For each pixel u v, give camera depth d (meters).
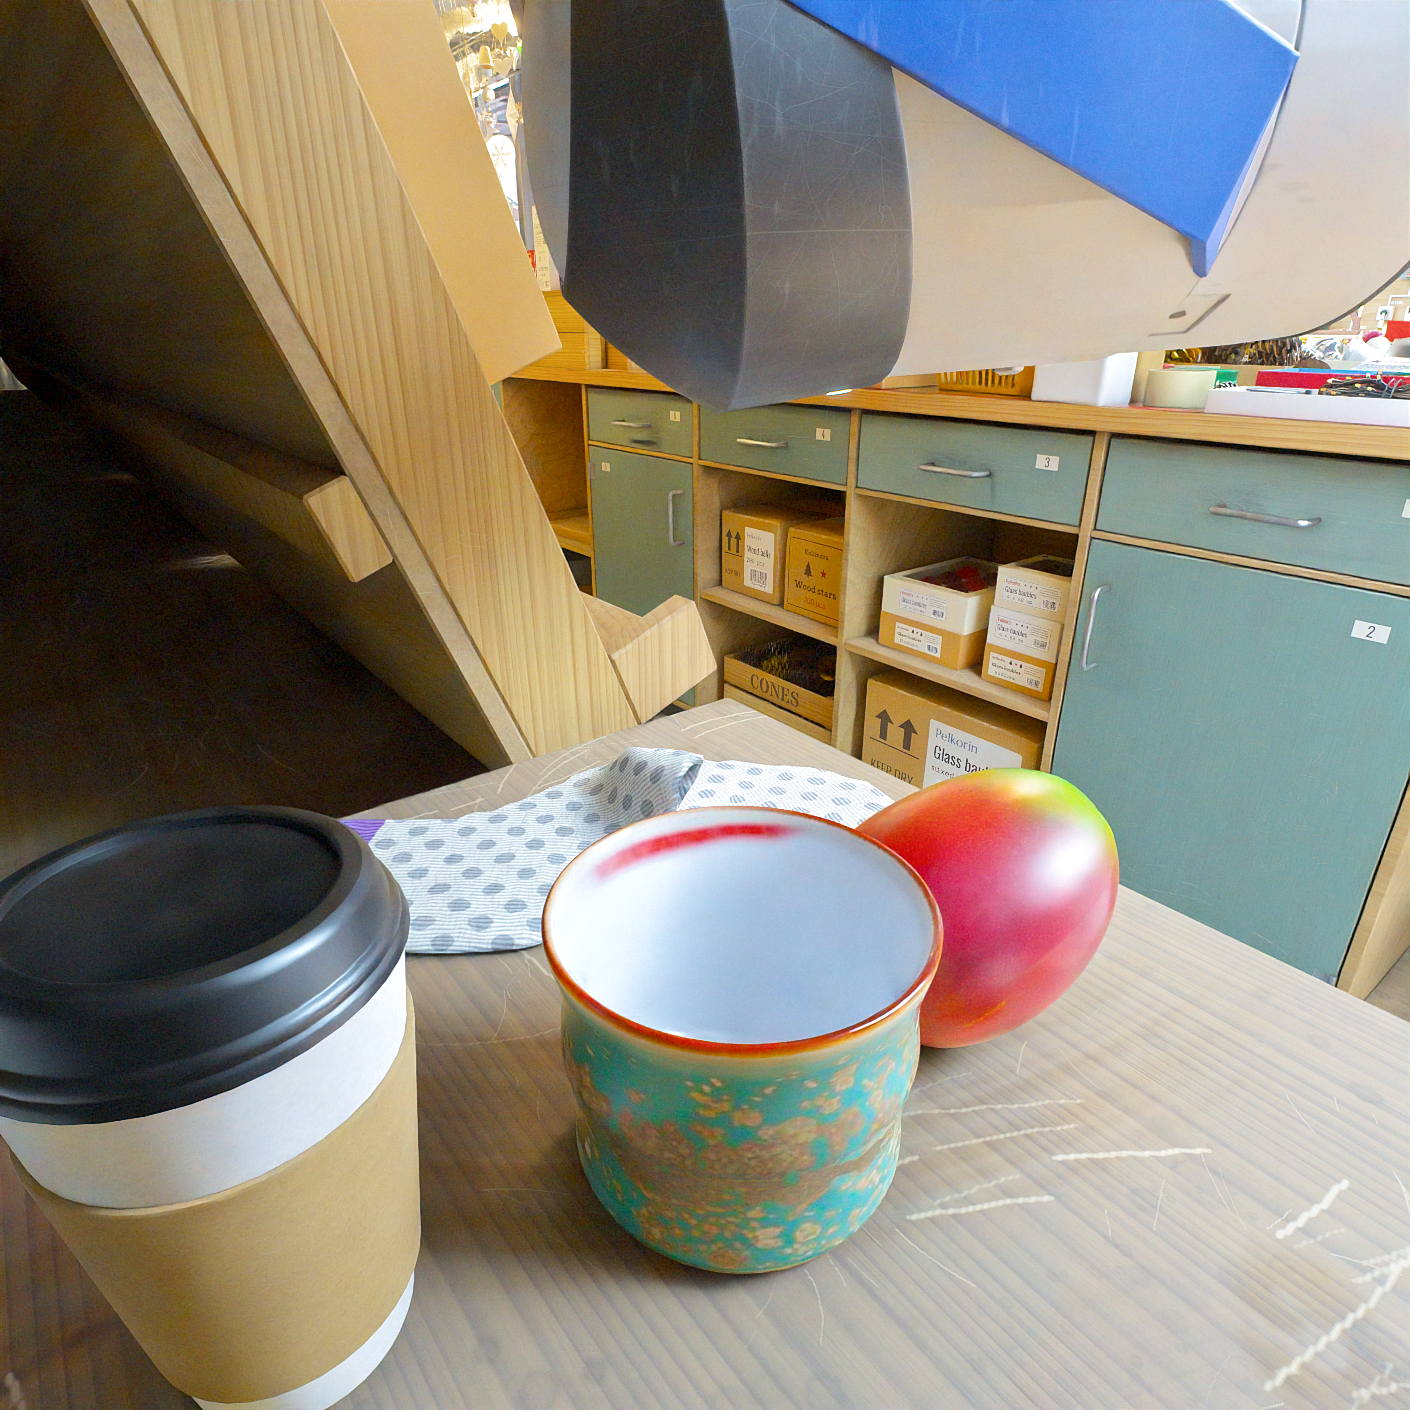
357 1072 0.139
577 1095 0.189
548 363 2.551
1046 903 0.220
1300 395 1.126
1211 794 1.360
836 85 0.121
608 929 0.218
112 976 0.121
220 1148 0.125
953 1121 0.228
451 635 0.400
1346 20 0.132
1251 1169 0.214
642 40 0.121
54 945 0.127
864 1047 0.164
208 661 0.772
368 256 0.330
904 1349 0.177
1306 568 1.187
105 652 0.794
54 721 0.656
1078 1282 0.189
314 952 0.129
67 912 0.135
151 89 0.277
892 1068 0.179
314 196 0.314
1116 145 0.132
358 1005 0.133
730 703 0.479
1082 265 0.149
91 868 0.147
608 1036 0.167
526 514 0.404
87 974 0.122
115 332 0.624
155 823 0.157
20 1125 0.118
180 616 0.892
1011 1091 0.236
